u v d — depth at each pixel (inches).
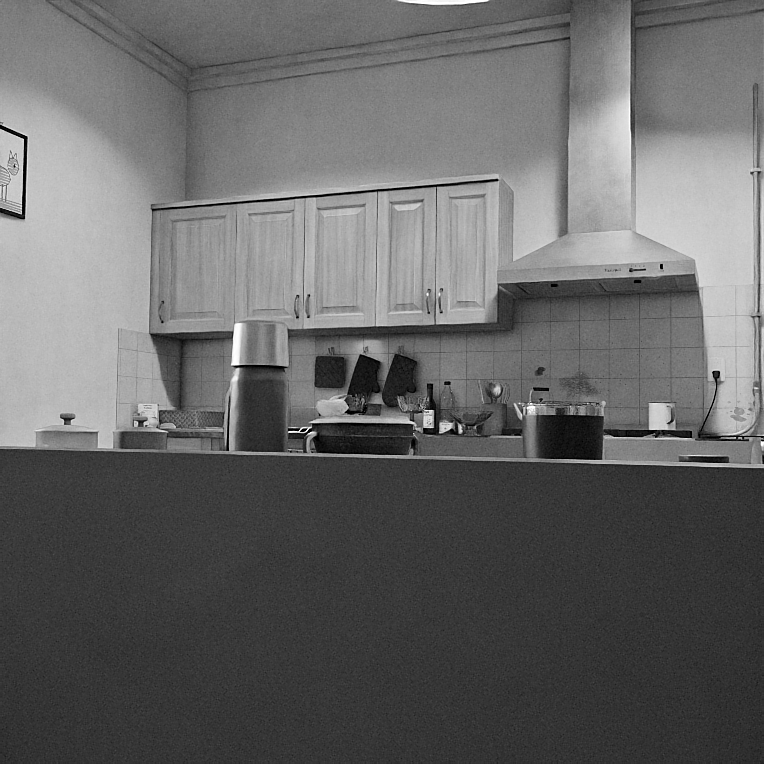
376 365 200.80
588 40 179.87
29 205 173.54
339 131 209.07
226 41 204.91
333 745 3.52
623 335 184.13
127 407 200.78
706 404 177.92
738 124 178.79
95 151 191.65
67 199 183.45
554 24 189.94
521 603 3.24
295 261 196.33
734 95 179.34
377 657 3.46
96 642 4.03
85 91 188.88
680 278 166.08
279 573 3.66
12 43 169.91
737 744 2.92
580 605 3.15
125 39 199.59
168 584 3.89
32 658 4.18
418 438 96.62
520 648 3.23
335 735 3.52
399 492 3.46
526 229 192.50
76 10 184.77
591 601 3.14
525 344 191.08
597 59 179.04
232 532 3.77
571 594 3.17
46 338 177.55
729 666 2.94
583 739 3.12
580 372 186.76
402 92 204.08
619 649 3.09
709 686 2.96
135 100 204.69
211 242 204.02
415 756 3.38
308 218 195.77
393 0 184.55
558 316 188.95
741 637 2.93
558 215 190.26
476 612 3.31
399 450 52.38
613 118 177.34
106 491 4.06
